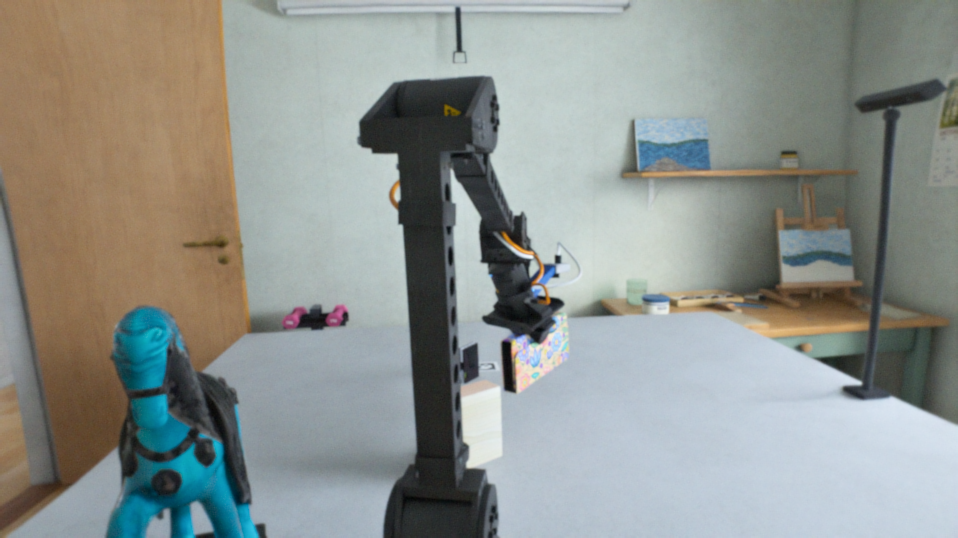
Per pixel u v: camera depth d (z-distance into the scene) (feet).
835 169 7.770
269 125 7.048
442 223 1.340
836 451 2.761
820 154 7.712
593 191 7.541
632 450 2.897
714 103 7.460
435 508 1.513
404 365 4.329
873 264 7.356
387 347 4.813
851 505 2.298
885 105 3.158
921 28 6.486
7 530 6.469
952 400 6.285
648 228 7.698
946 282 6.248
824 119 7.625
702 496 2.441
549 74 7.218
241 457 1.970
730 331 5.031
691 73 7.363
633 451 2.886
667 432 3.088
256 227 7.262
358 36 6.943
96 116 6.351
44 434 7.187
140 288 6.736
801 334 6.038
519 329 2.921
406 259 1.390
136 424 1.495
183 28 6.189
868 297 7.371
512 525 2.290
